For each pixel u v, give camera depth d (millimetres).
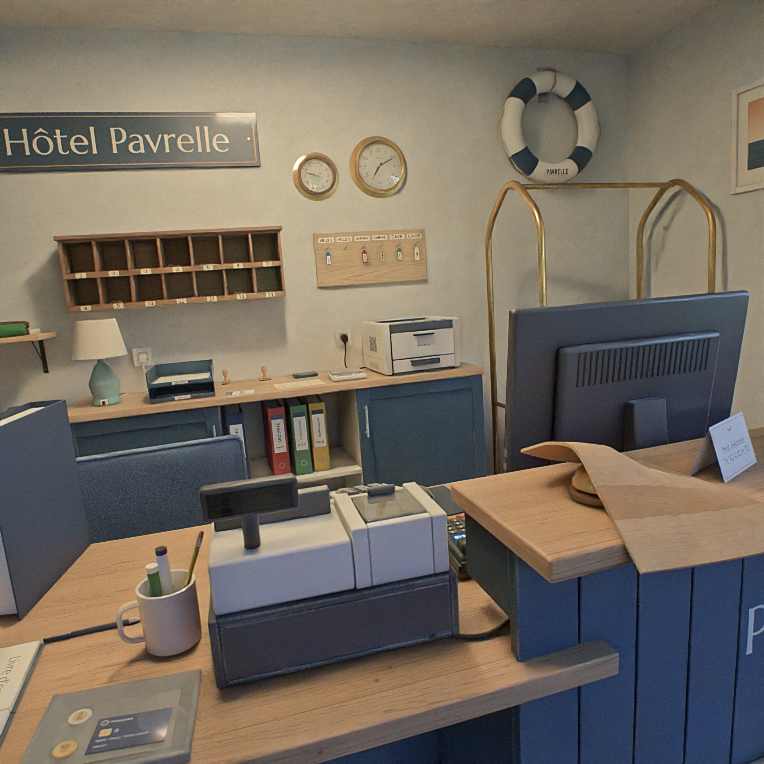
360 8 2357
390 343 2518
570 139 3029
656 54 2857
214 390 2305
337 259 2752
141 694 697
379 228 2807
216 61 2490
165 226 2531
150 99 2439
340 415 2827
